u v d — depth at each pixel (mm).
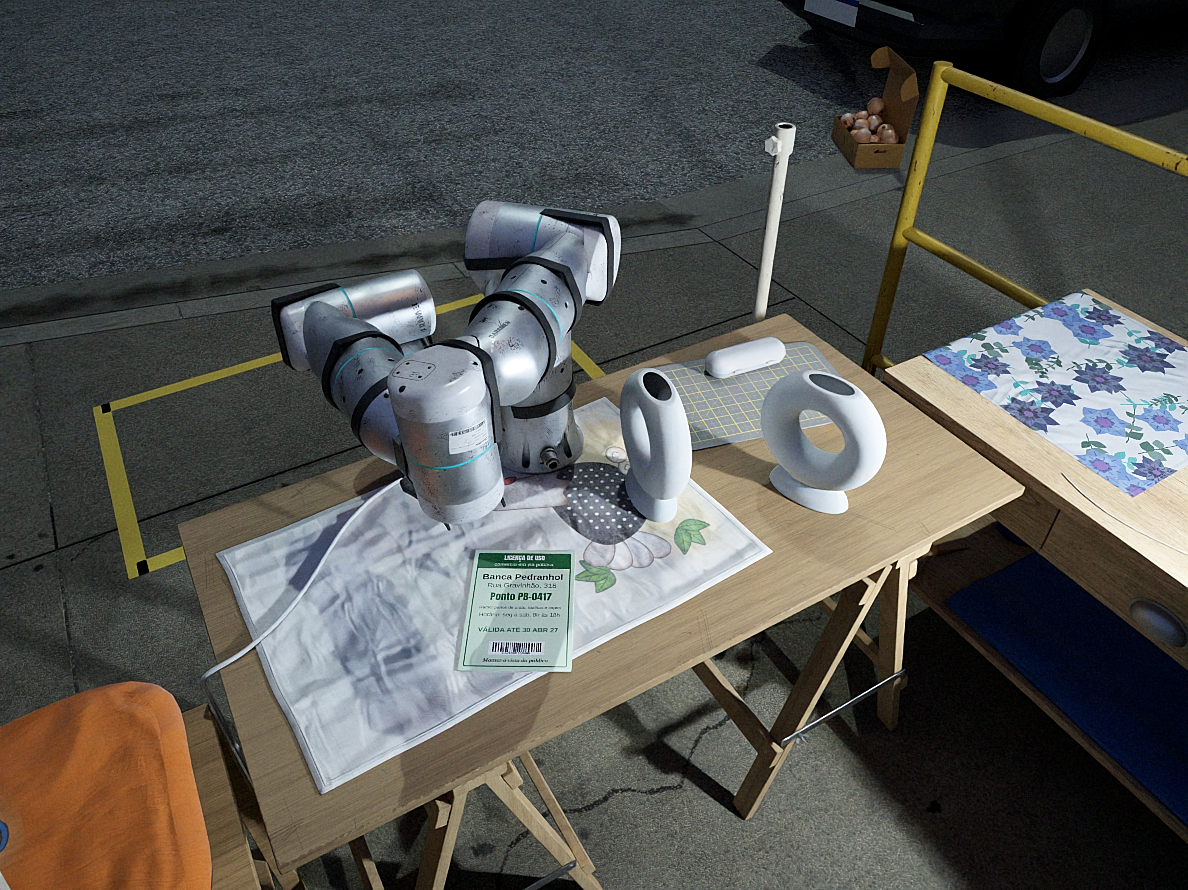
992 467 1417
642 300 3171
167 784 964
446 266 3369
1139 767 1516
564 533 1309
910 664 1973
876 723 1859
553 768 1786
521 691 1102
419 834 1682
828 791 1744
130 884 876
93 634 2045
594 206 3759
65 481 2451
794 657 1990
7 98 4904
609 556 1274
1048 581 1864
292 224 3651
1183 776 1482
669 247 3477
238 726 1064
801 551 1280
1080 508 1341
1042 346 1676
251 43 5636
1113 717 1580
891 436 1478
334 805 988
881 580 1357
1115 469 1407
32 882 879
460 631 1172
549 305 1033
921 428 1493
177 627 2061
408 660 1137
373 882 1398
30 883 878
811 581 1236
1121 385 1580
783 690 1924
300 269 3360
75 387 2790
